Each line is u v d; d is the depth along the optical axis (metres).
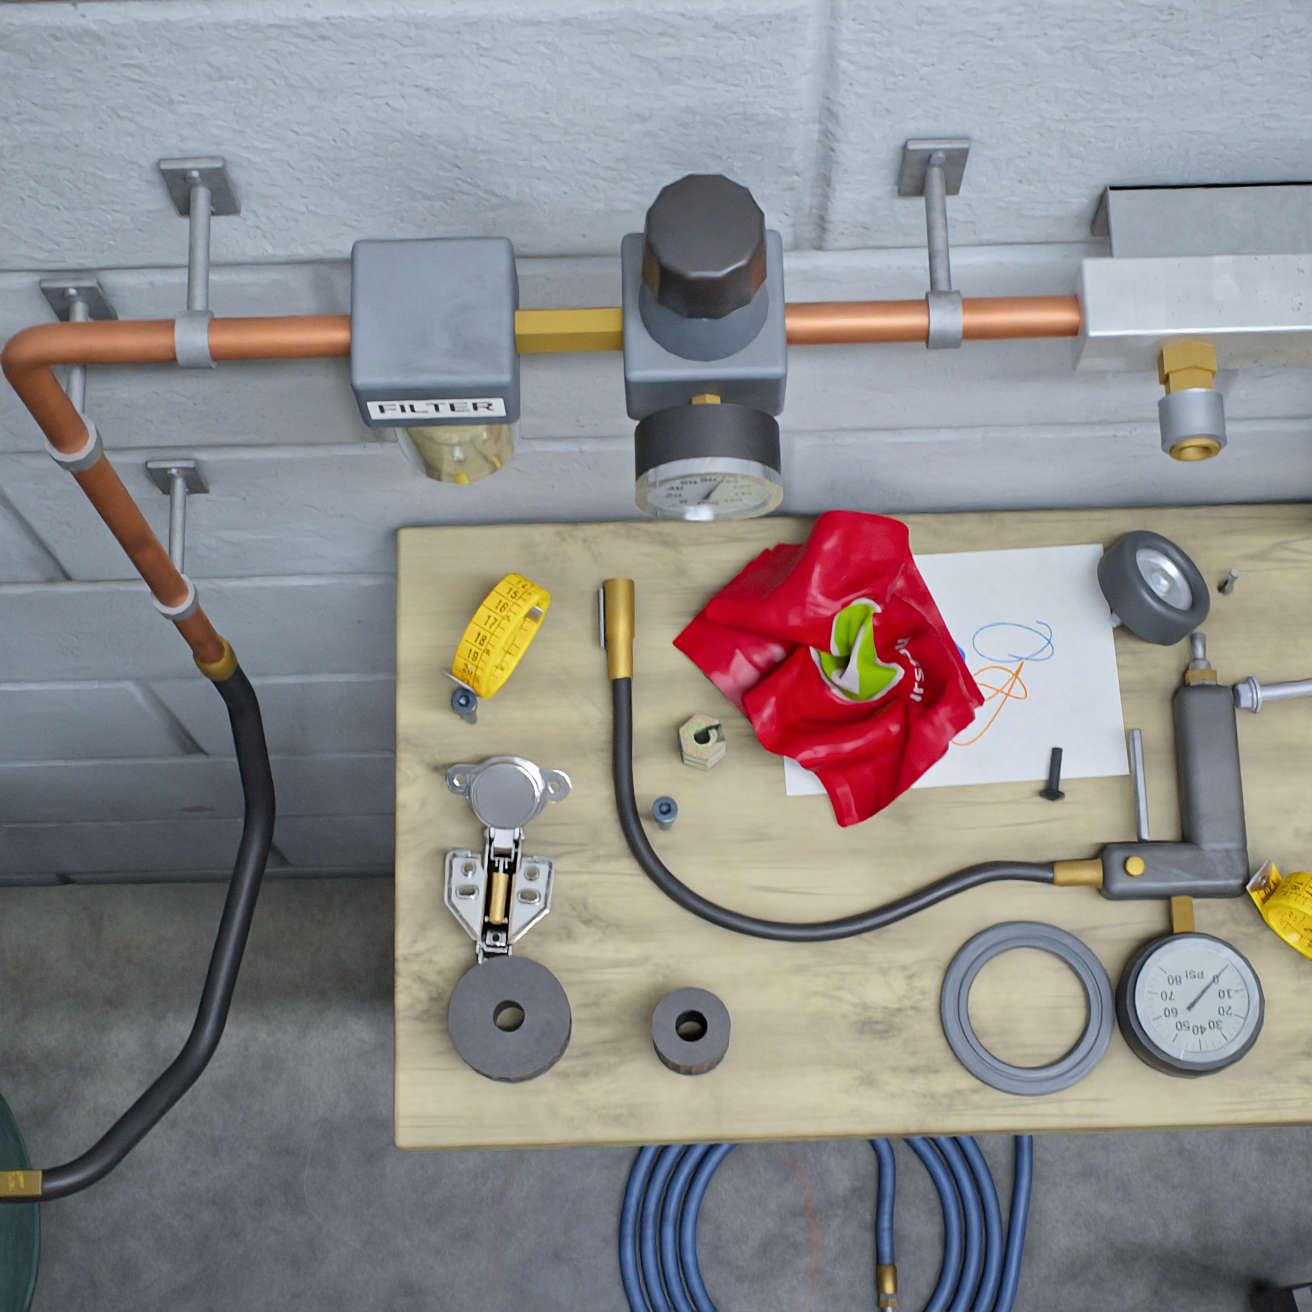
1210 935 1.225
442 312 0.898
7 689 1.606
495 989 1.215
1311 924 1.246
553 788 1.271
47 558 1.365
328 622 1.484
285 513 1.297
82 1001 2.212
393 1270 2.146
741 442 0.881
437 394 0.899
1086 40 0.856
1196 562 1.305
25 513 1.286
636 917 1.252
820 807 1.268
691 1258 2.135
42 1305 2.139
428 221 0.974
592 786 1.271
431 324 0.896
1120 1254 2.149
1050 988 1.242
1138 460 1.256
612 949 1.248
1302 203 0.957
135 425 1.173
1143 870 1.227
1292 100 0.900
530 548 1.307
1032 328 0.915
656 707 1.283
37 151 0.910
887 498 1.301
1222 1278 2.144
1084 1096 1.227
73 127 0.893
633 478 1.261
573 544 1.308
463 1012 1.212
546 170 0.935
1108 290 0.904
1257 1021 1.212
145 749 1.765
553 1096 1.227
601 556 1.306
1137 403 1.180
